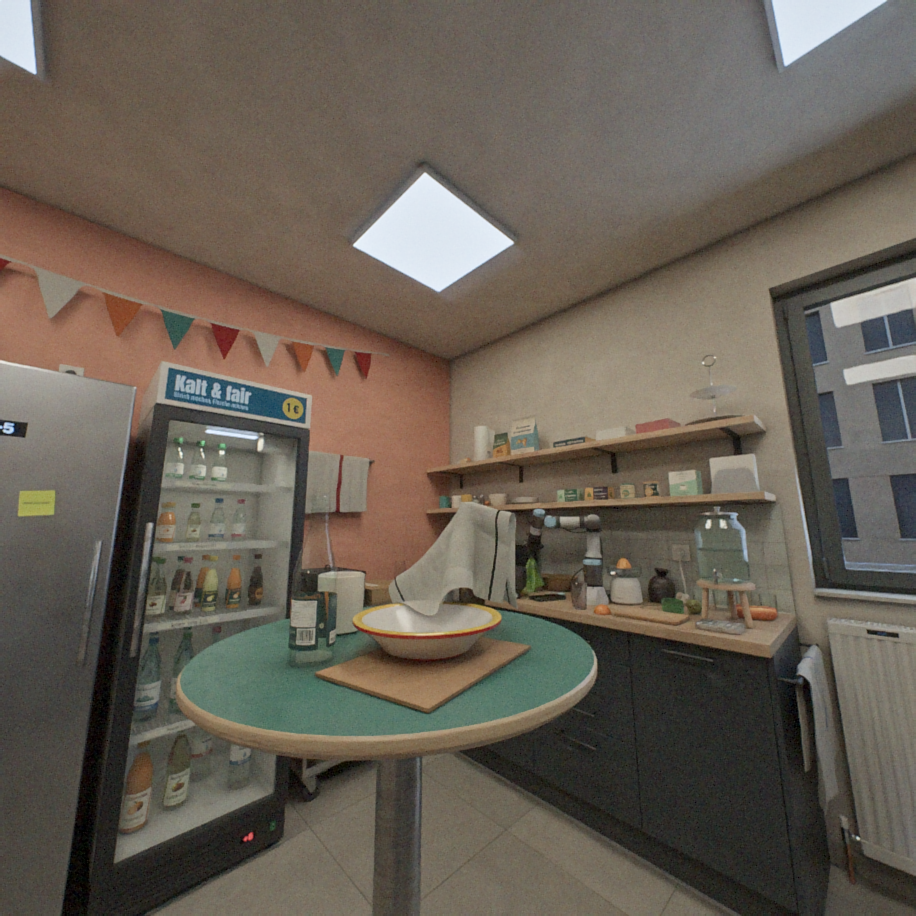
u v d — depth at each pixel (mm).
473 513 736
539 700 419
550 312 2735
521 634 675
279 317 2504
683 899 1370
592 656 560
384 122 1447
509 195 1768
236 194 1758
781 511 1746
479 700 419
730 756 1318
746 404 1886
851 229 1687
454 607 672
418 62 1260
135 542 1442
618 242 2062
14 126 1457
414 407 3183
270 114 1418
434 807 1823
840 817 1467
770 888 1210
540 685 458
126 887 1282
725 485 1740
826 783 1196
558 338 2713
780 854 1203
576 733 1706
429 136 1499
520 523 2751
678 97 1366
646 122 1450
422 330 2980
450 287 2446
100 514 1328
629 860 1531
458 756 2227
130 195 1762
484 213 1846
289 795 1907
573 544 2442
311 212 1860
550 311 2722
